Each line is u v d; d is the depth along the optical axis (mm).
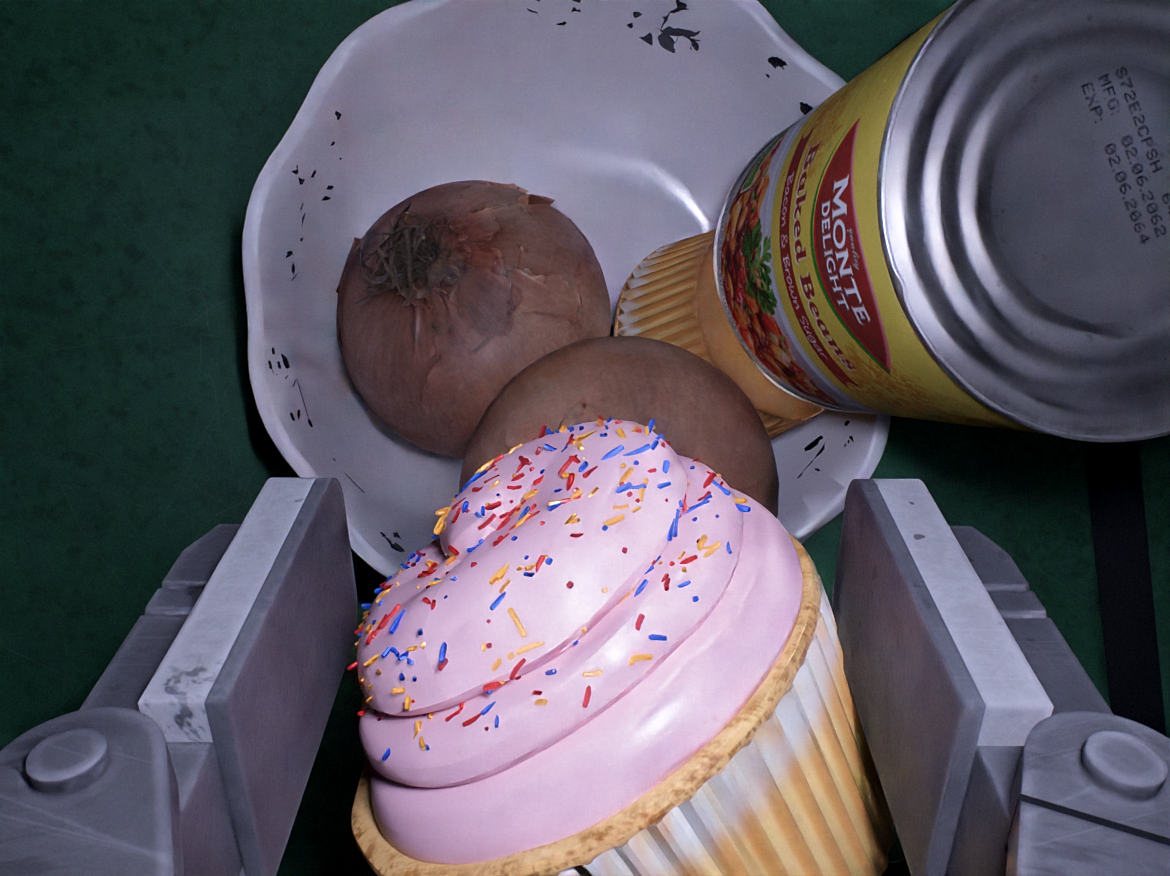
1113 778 65
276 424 239
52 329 304
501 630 93
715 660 94
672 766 91
